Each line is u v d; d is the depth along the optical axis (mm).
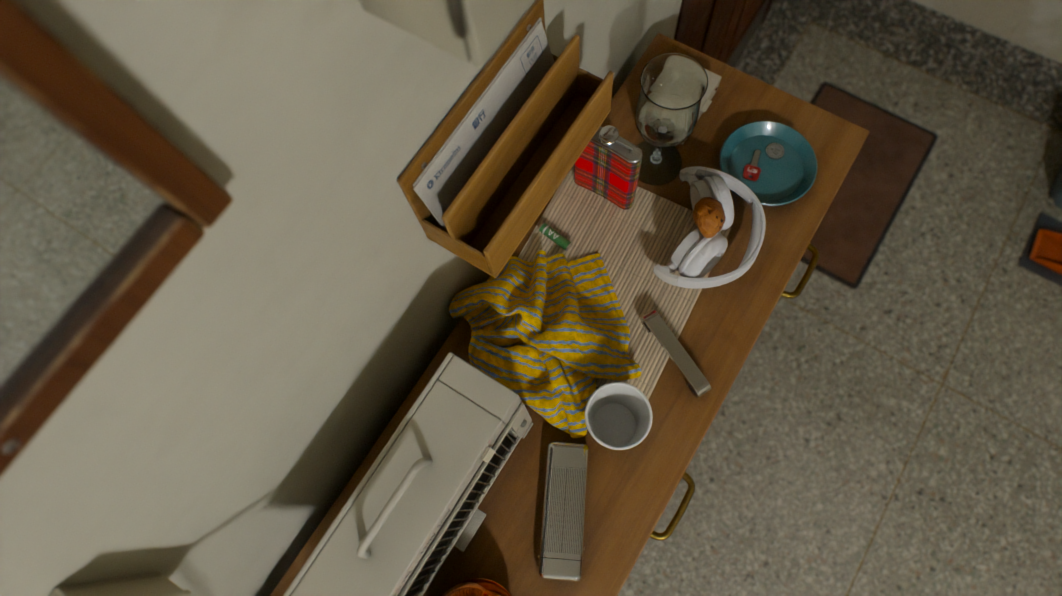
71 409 384
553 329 803
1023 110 2073
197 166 346
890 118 2076
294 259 506
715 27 1526
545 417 816
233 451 574
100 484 441
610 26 876
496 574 775
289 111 417
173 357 440
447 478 620
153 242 351
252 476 631
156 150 317
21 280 301
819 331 1871
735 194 922
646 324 841
